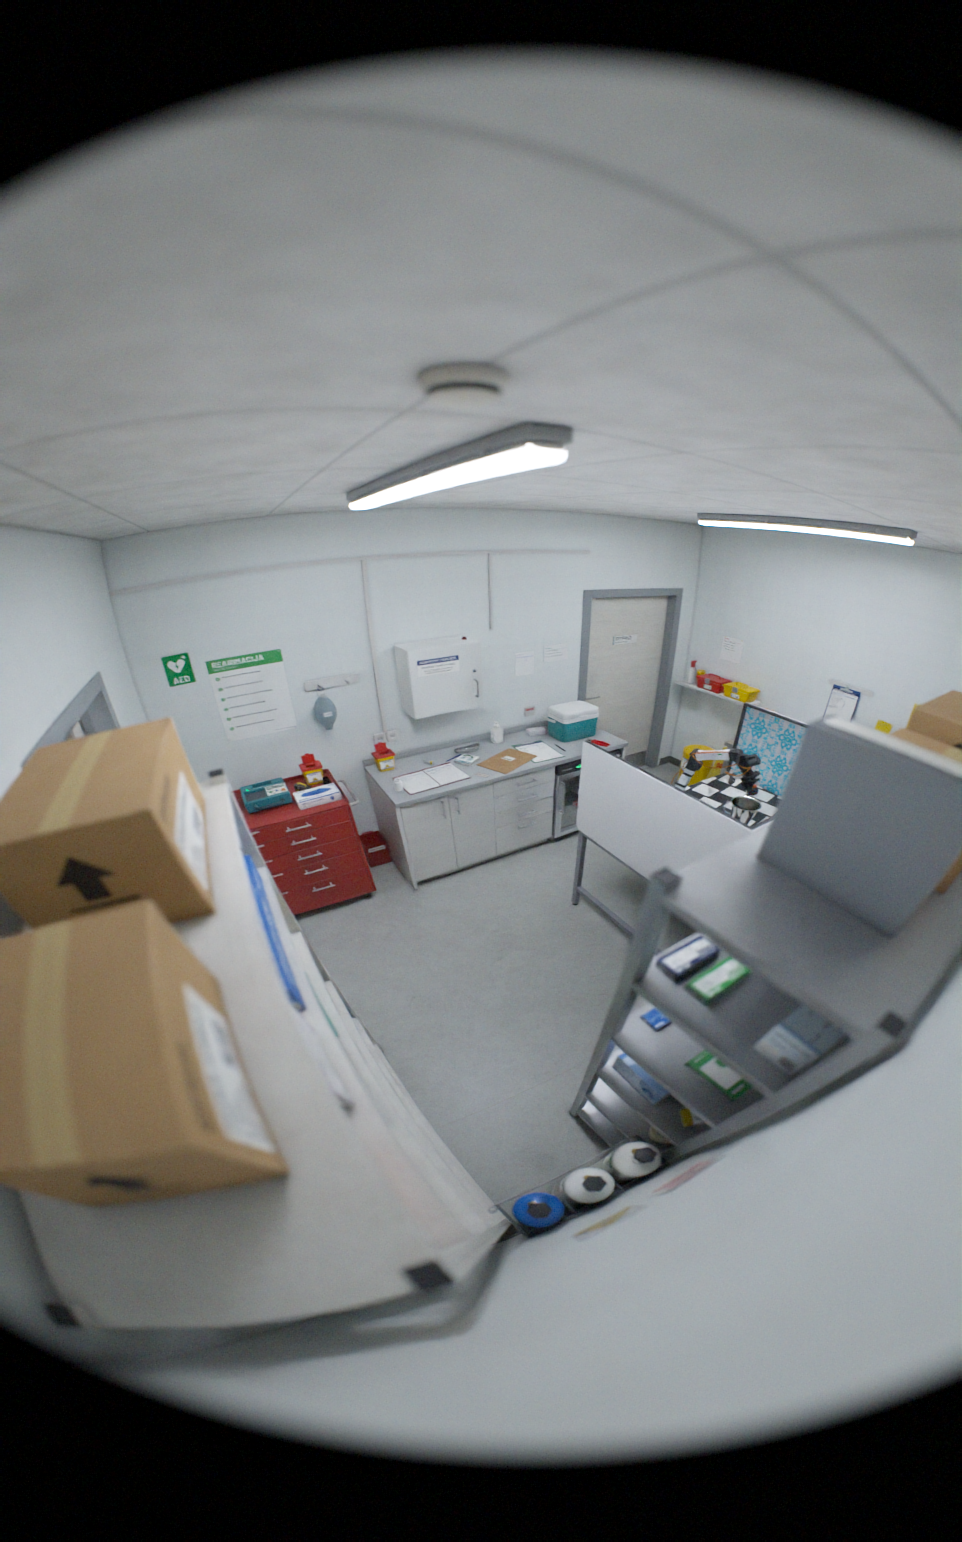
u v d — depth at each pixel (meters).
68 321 0.118
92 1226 0.146
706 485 1.328
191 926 0.620
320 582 2.446
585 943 2.762
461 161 0.060
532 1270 0.346
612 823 2.402
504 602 3.126
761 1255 0.126
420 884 3.250
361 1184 0.297
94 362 0.197
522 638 3.346
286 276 0.160
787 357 0.302
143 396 0.313
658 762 4.940
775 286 0.173
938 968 0.528
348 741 3.039
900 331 0.187
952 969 0.579
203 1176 0.224
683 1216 0.323
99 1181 0.162
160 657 2.161
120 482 0.692
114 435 0.408
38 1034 0.243
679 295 0.214
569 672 3.725
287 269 0.150
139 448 0.504
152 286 0.120
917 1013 0.536
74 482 0.576
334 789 2.629
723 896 0.721
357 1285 0.176
